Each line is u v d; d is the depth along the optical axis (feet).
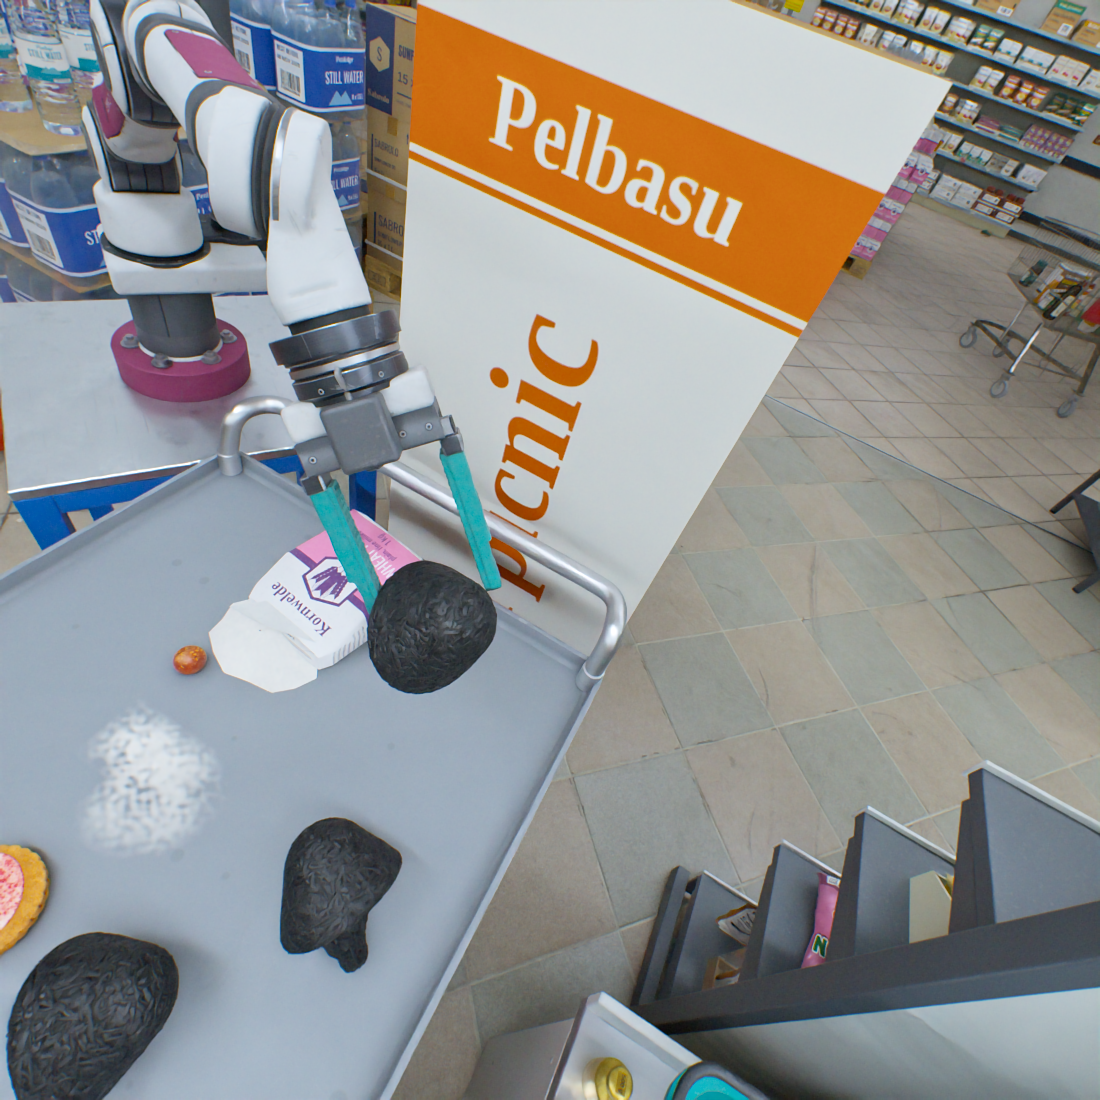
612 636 1.912
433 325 2.066
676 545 6.911
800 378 10.950
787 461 8.816
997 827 1.929
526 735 1.878
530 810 1.654
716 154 1.388
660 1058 2.012
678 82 1.341
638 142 1.448
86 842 1.416
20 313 2.793
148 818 1.479
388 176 7.999
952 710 6.215
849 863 2.528
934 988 1.687
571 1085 1.924
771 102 1.286
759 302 1.536
